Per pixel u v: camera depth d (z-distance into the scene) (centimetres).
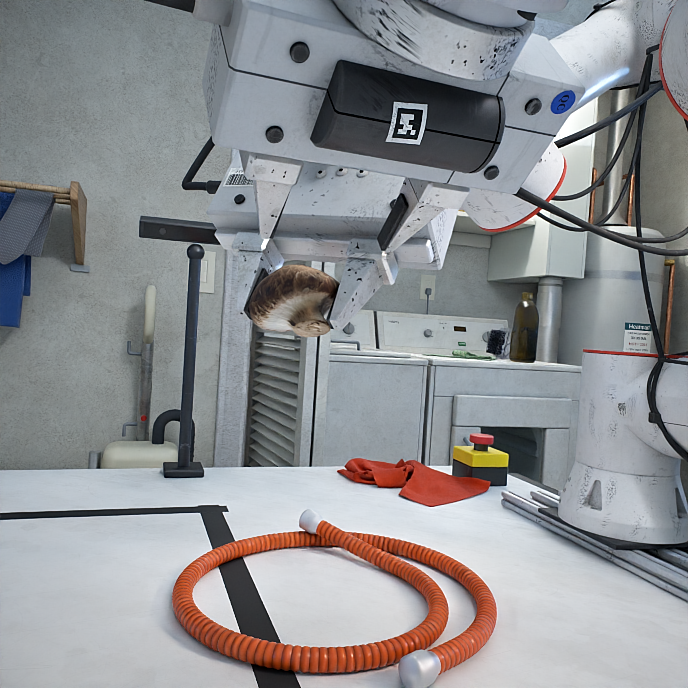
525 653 50.3
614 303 288.4
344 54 20.1
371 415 226.2
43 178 176.2
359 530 77.9
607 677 47.7
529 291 335.8
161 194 185.6
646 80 67.2
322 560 67.1
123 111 181.6
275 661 44.9
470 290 325.4
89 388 182.0
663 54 26.8
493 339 278.5
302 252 34.7
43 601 54.2
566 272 283.4
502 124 22.5
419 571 61.2
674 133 322.5
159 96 184.3
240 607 55.0
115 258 182.6
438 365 233.3
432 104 21.3
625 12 68.0
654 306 293.0
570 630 54.9
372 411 226.3
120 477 96.3
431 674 43.7
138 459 167.9
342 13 20.0
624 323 288.1
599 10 70.3
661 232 326.4
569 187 281.9
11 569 60.4
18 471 96.6
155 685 42.9
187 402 99.9
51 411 179.3
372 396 226.0
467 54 19.4
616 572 69.6
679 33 25.0
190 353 99.7
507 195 45.1
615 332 288.5
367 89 20.3
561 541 78.9
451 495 96.7
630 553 70.1
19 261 166.7
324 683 44.2
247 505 85.5
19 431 177.1
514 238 305.3
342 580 62.2
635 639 54.2
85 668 44.5
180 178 187.0
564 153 280.4
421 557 67.6
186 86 186.4
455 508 90.6
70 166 178.1
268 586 59.7
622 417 73.9
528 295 257.1
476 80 20.4
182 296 188.6
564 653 50.8
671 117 325.0
